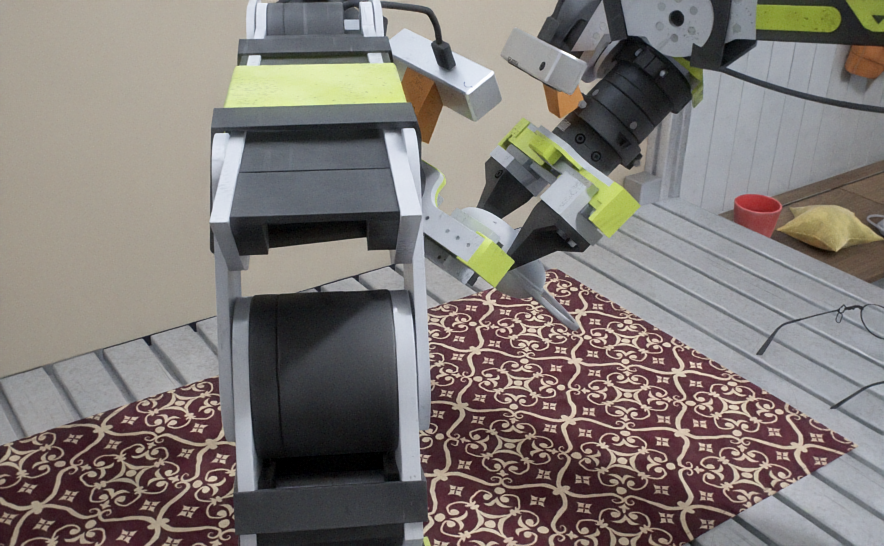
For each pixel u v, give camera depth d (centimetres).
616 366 103.0
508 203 80.2
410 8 57.9
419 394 32.2
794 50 234.0
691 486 86.1
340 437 31.9
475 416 94.8
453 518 82.0
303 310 32.2
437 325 109.9
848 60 244.8
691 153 227.2
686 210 139.2
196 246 106.2
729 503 84.2
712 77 220.5
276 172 31.4
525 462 88.7
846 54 246.8
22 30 87.4
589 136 73.4
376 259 121.2
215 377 100.1
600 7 71.7
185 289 107.6
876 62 244.0
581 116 73.4
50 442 90.3
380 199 29.4
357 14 61.8
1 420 93.3
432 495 84.6
